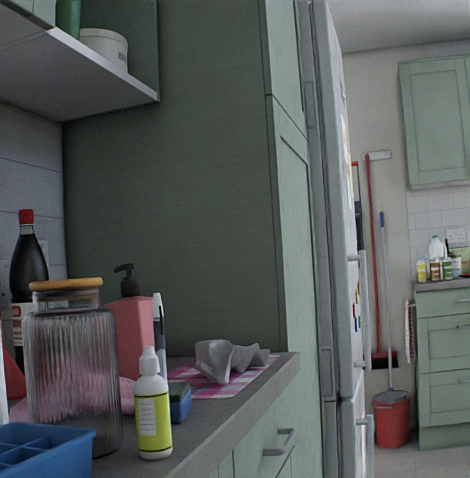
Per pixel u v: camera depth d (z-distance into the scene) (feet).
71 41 3.248
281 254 4.329
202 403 2.764
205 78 4.526
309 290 5.670
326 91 6.326
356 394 6.588
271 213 4.353
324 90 6.333
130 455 1.981
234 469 2.648
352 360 6.203
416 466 10.591
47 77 3.676
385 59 13.549
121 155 4.712
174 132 4.587
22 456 1.651
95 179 4.775
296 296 4.917
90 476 1.760
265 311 4.346
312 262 5.999
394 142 13.455
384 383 13.370
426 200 13.191
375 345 13.460
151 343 3.290
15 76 3.560
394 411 11.922
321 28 6.356
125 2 4.617
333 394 6.219
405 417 12.028
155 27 4.552
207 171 4.501
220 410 2.590
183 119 4.568
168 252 4.574
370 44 13.268
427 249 13.157
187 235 4.533
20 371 3.196
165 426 1.935
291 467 3.986
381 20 11.856
